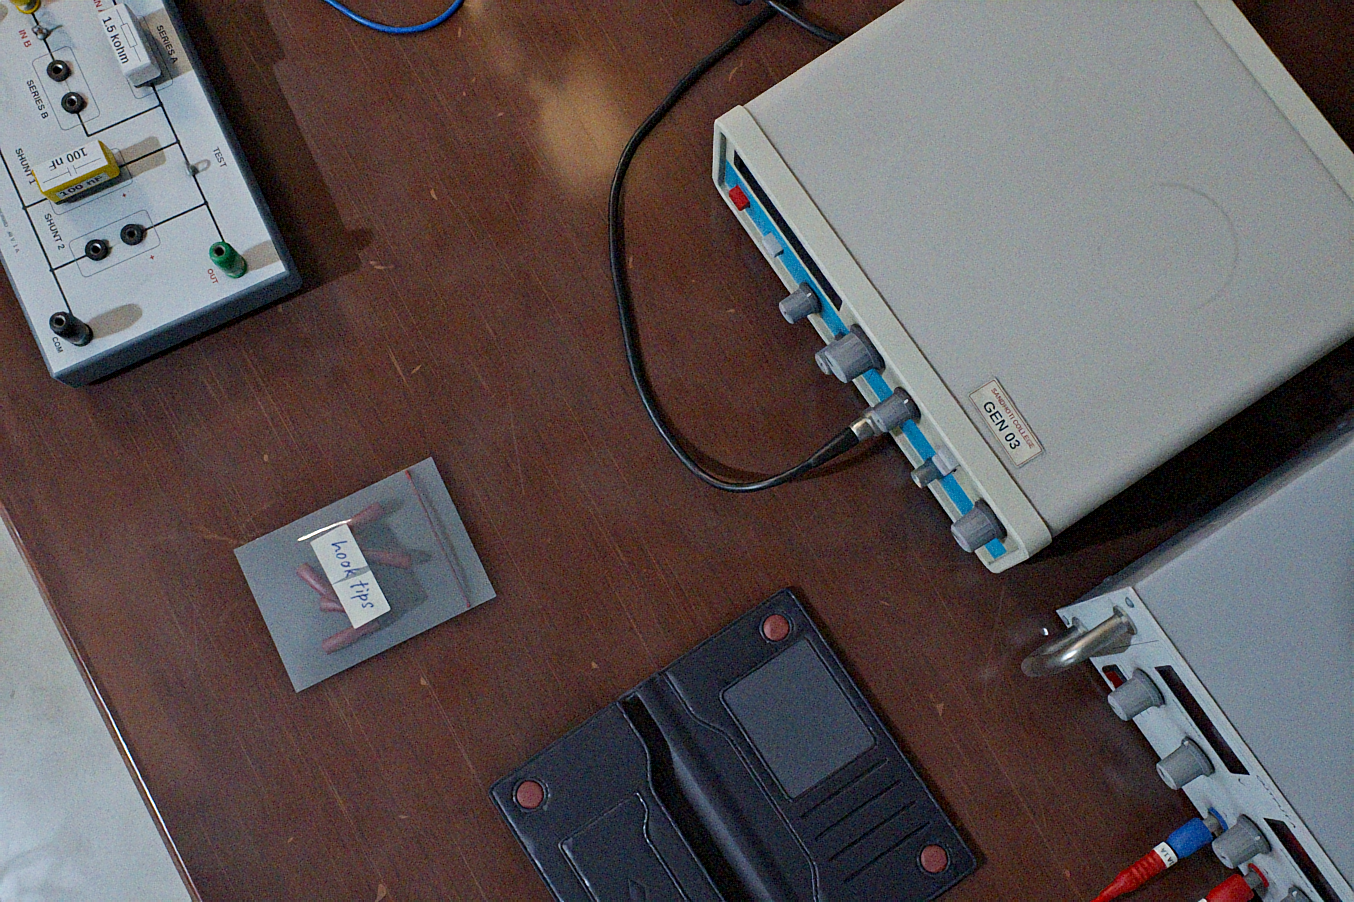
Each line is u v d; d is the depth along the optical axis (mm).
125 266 811
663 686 802
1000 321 732
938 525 817
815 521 818
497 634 809
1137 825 791
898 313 733
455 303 839
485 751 800
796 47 861
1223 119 747
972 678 803
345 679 806
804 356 832
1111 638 694
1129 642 715
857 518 818
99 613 813
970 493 758
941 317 733
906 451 809
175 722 804
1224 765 697
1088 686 802
